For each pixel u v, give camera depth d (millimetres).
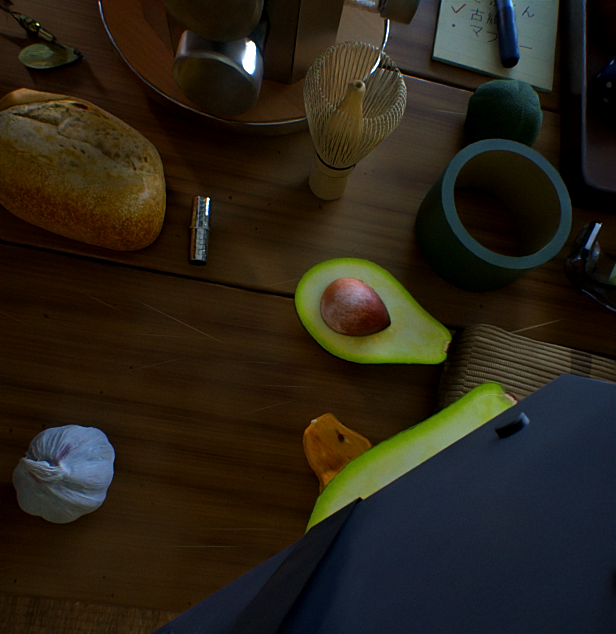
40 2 347
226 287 324
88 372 299
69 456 251
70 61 337
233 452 302
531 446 73
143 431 296
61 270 309
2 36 337
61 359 298
